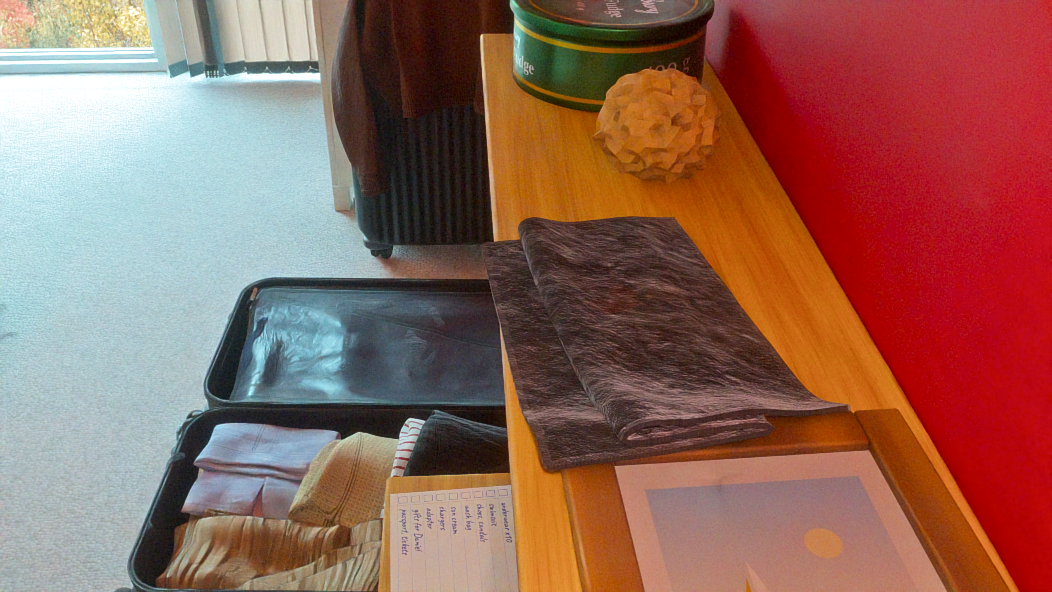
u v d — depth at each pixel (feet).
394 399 6.512
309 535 5.549
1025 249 1.224
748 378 1.567
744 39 2.421
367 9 7.125
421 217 8.233
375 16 7.137
